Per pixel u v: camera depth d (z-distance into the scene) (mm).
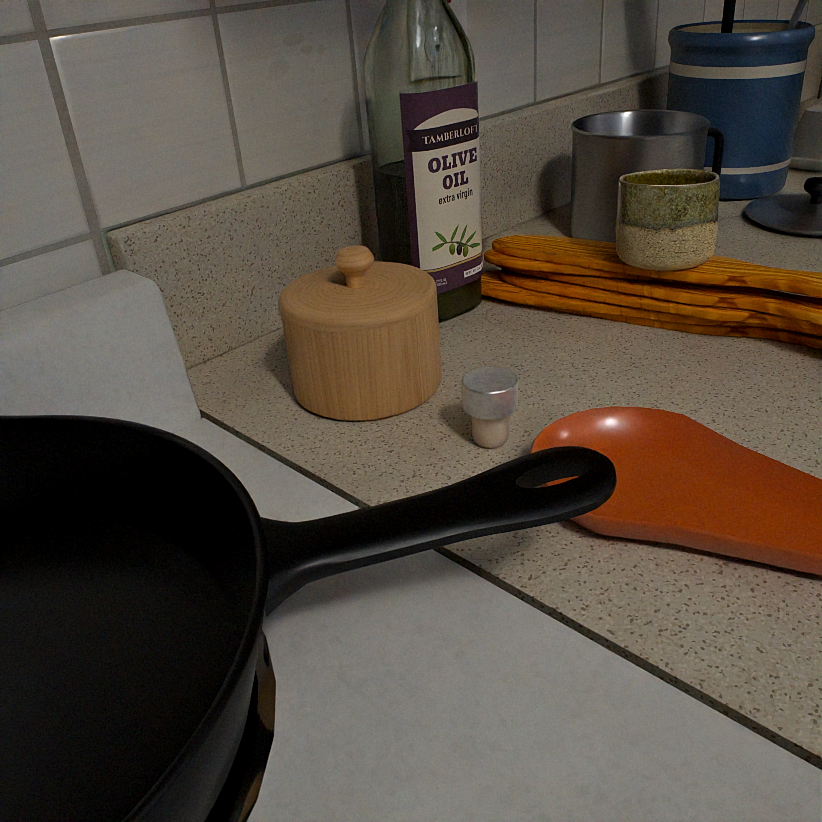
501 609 315
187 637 290
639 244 492
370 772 256
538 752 258
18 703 268
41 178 433
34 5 403
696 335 512
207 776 212
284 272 555
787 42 674
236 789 252
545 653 294
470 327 548
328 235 573
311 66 538
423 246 523
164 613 302
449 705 277
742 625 297
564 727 265
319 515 377
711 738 257
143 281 433
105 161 456
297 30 521
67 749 250
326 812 245
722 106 710
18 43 403
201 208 498
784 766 246
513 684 282
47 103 423
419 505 275
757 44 673
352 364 427
